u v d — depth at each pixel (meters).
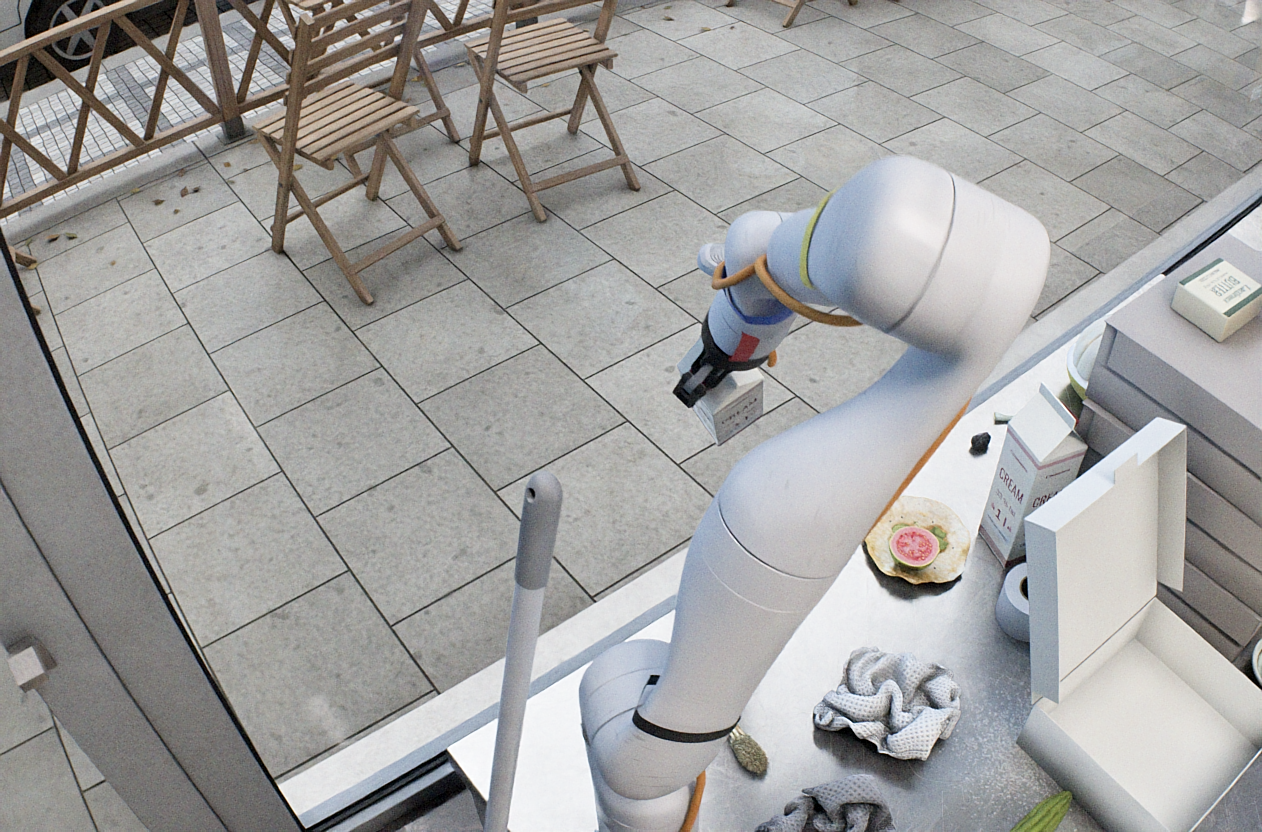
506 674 0.860
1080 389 1.411
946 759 1.050
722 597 0.645
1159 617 1.091
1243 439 0.958
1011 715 1.083
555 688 1.140
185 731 1.169
